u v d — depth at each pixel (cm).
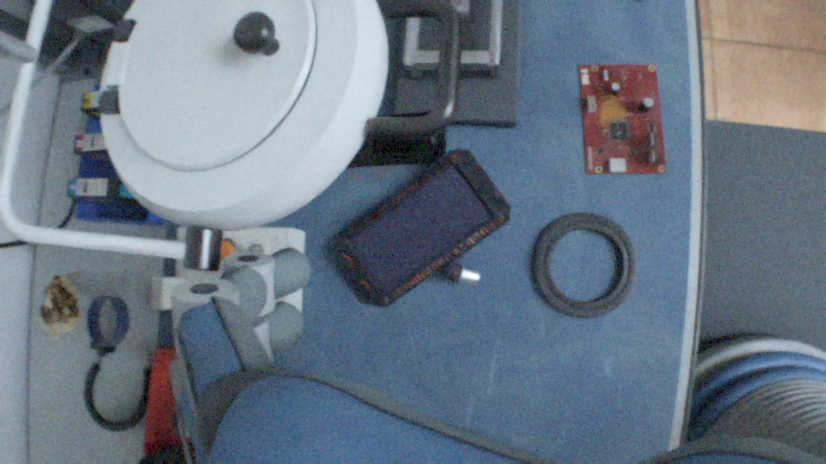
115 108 23.4
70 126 57.2
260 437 10.6
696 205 39.5
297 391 11.3
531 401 41.6
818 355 90.4
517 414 41.8
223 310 16.9
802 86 105.4
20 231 21.7
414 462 9.4
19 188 57.3
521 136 43.5
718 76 111.2
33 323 56.6
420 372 44.1
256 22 19.3
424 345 44.2
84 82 57.3
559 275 41.8
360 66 21.2
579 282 41.4
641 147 40.7
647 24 41.3
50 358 55.4
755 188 107.2
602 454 39.7
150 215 49.4
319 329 46.7
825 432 62.9
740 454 7.1
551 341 41.6
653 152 38.9
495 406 42.3
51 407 55.0
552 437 40.9
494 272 43.2
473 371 43.0
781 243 104.7
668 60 40.6
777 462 6.8
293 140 21.3
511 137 43.7
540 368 41.6
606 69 41.8
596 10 42.5
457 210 42.8
